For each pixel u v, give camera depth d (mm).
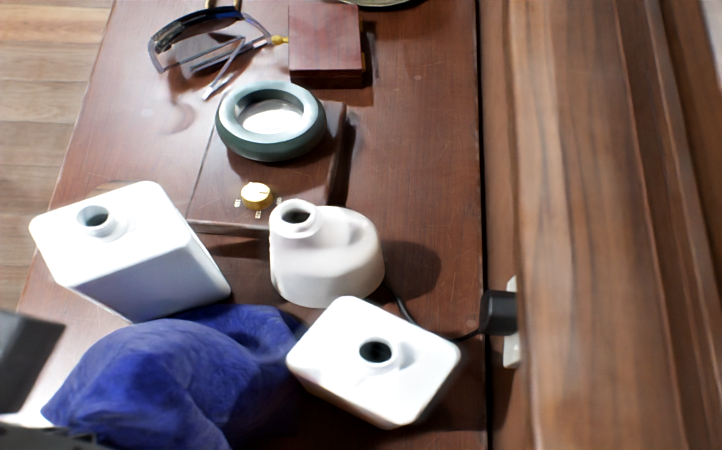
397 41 763
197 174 674
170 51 746
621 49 436
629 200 382
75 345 589
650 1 403
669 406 328
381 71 742
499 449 553
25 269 1406
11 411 245
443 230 653
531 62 427
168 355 400
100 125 698
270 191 608
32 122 1579
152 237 444
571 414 325
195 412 404
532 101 413
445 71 745
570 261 363
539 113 408
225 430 465
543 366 335
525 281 358
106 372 386
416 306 616
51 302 607
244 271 626
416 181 678
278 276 545
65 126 1576
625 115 410
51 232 446
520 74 422
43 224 449
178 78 729
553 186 385
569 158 394
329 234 477
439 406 574
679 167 348
